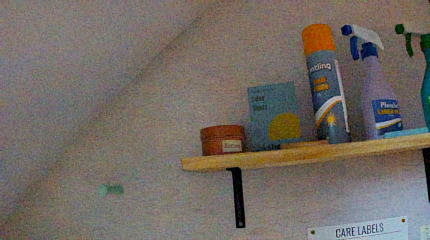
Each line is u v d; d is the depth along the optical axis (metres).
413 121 0.563
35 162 0.566
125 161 0.613
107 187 0.530
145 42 0.591
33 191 0.622
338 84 0.479
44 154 0.575
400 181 0.540
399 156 0.552
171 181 0.594
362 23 0.625
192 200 0.581
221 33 0.655
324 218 0.544
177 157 0.603
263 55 0.632
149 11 0.527
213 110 0.617
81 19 0.413
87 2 0.398
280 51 0.630
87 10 0.410
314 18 0.639
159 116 0.627
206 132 0.487
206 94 0.627
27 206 0.615
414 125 0.561
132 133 0.626
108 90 0.609
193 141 0.607
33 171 0.581
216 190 0.580
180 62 0.650
